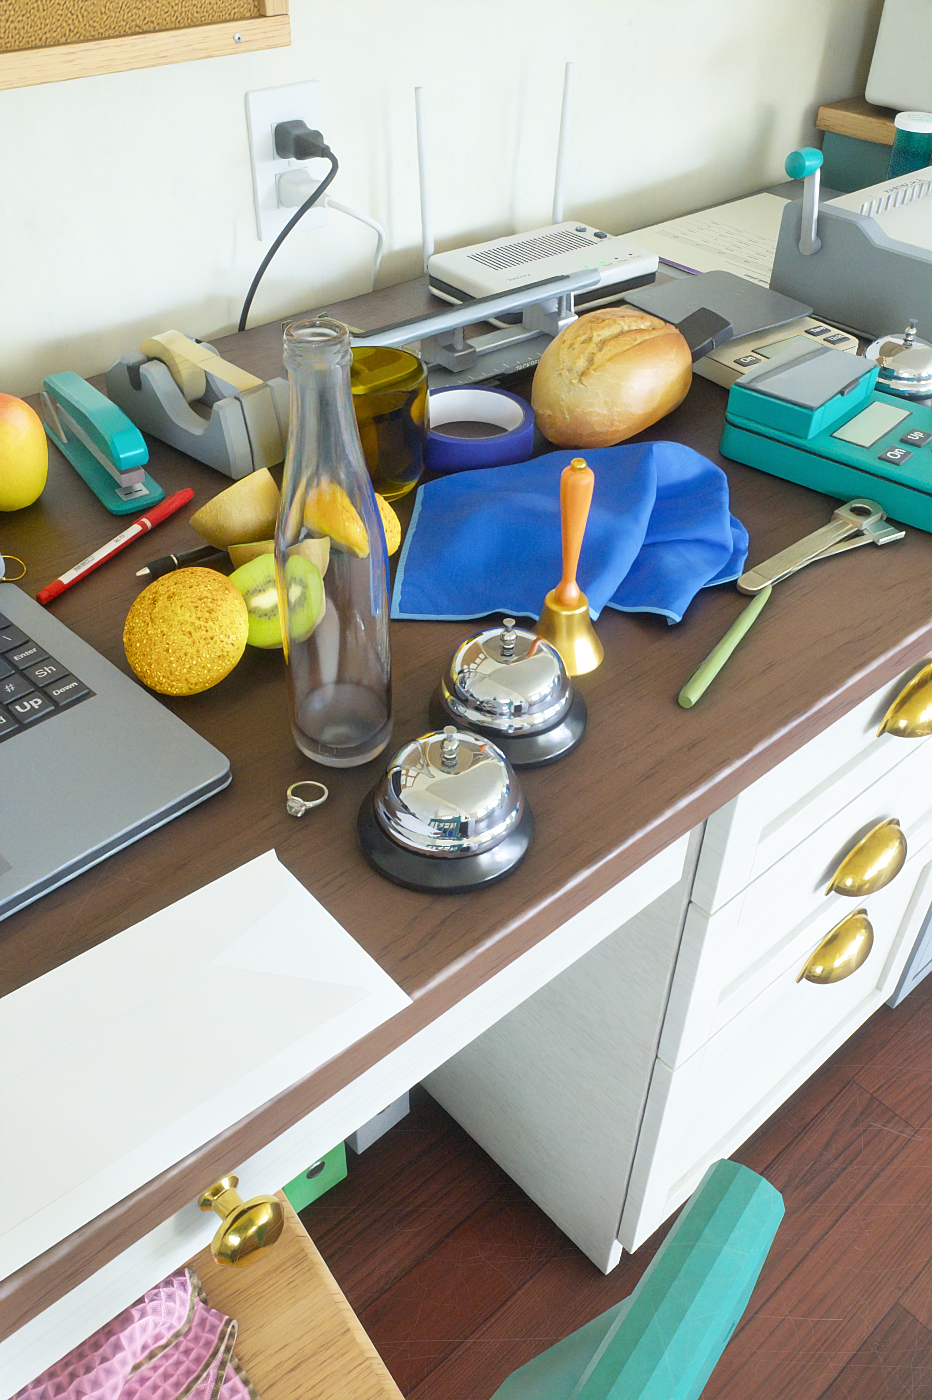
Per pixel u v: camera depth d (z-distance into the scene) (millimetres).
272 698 637
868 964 1184
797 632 692
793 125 1433
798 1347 1086
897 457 784
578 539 619
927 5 1289
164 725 599
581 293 1043
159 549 748
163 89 889
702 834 740
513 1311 1106
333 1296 678
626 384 821
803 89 1412
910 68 1331
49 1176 422
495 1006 608
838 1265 1144
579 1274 1133
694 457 793
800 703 642
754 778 629
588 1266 1139
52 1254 406
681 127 1299
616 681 654
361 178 1048
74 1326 483
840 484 802
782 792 766
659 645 680
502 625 692
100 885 533
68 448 831
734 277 1046
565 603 644
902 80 1343
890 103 1365
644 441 872
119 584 717
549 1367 394
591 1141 1031
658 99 1253
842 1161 1228
